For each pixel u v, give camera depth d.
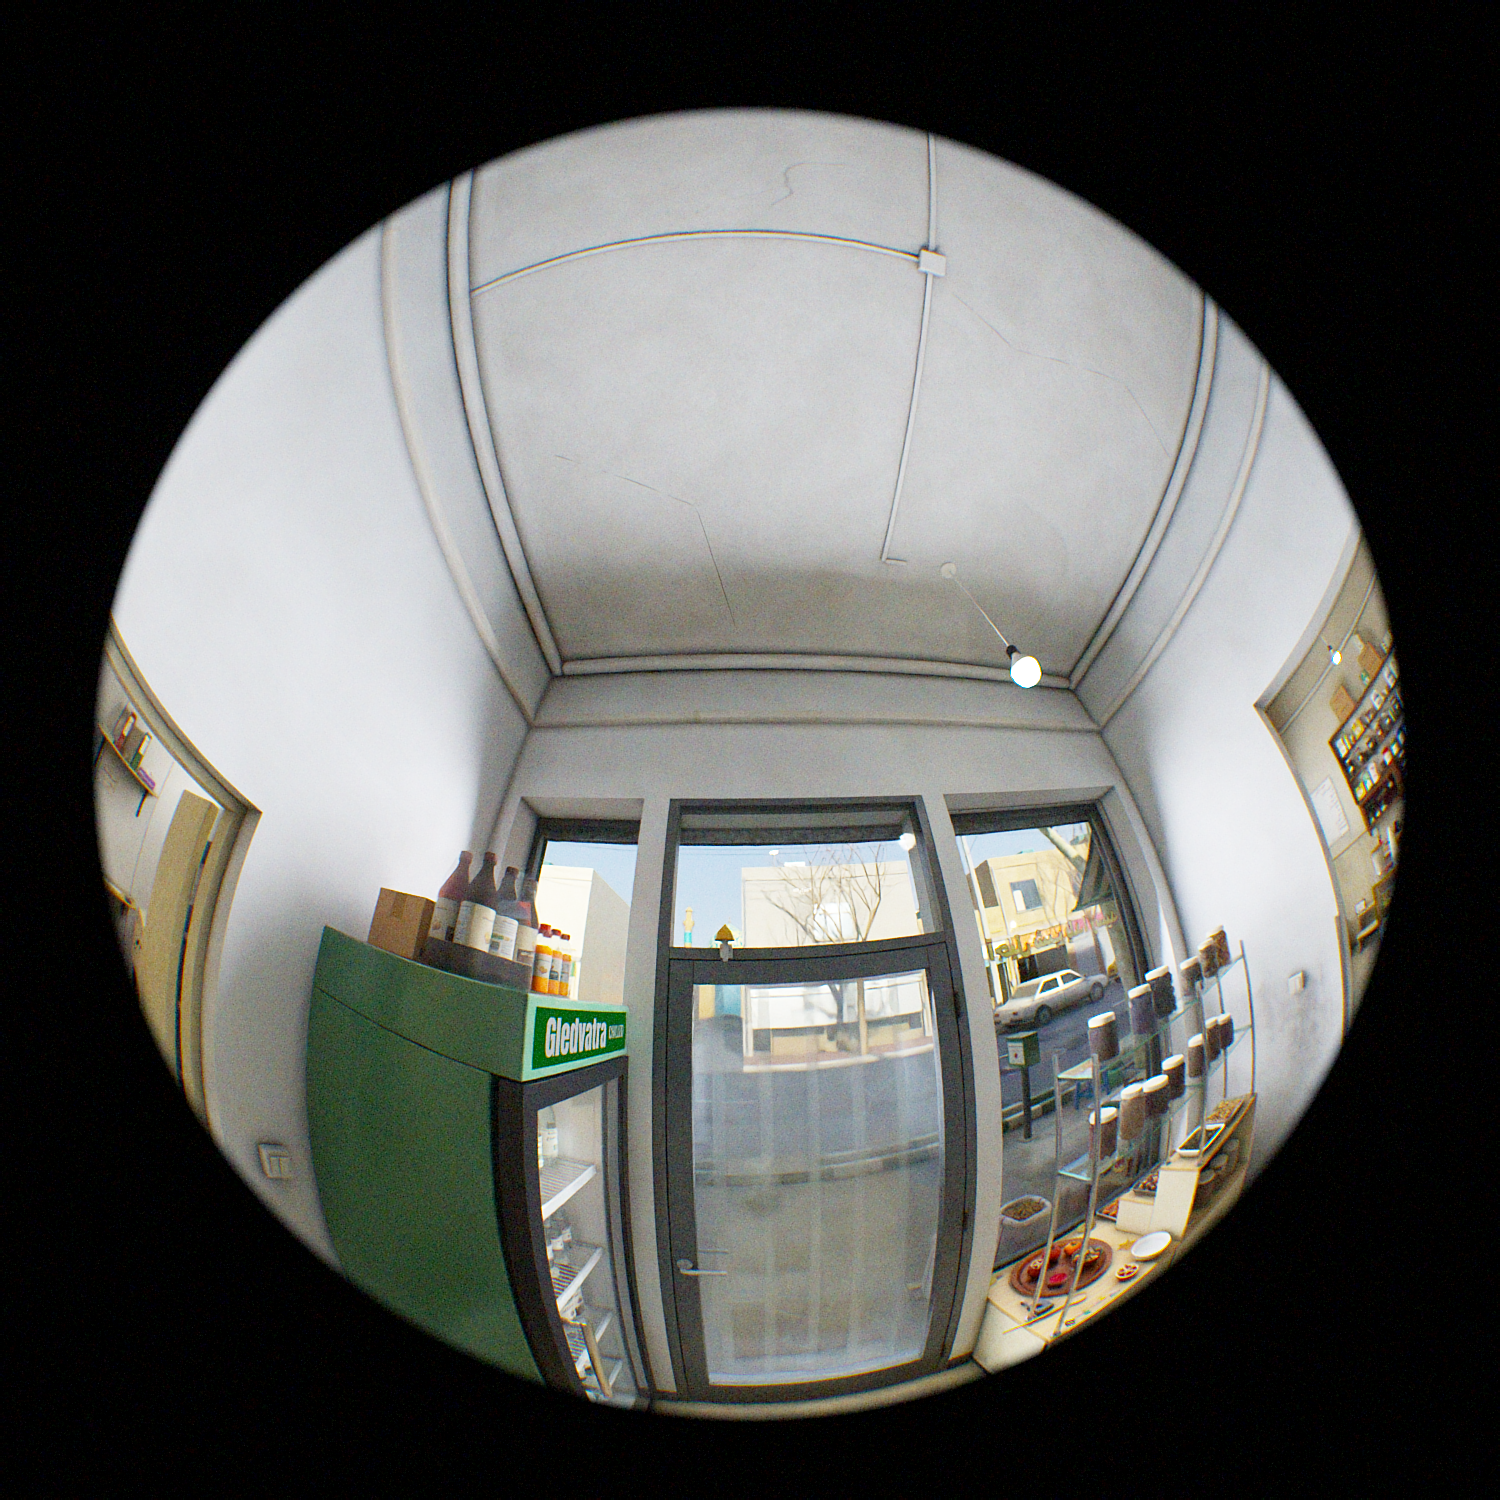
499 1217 0.215
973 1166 0.614
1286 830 0.435
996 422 0.868
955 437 0.960
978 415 0.864
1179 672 1.067
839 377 0.837
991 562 1.381
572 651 1.794
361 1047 0.330
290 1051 0.237
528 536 1.268
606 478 1.125
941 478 1.109
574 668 1.805
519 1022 0.435
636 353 0.745
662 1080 0.853
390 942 0.558
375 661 0.700
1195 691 0.978
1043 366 0.605
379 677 0.723
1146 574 1.152
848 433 1.010
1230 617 0.683
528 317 0.531
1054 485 1.013
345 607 0.556
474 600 1.082
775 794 1.447
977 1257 0.348
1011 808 1.598
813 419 0.976
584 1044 0.617
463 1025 0.414
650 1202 0.595
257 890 0.303
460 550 0.984
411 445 0.570
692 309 0.628
